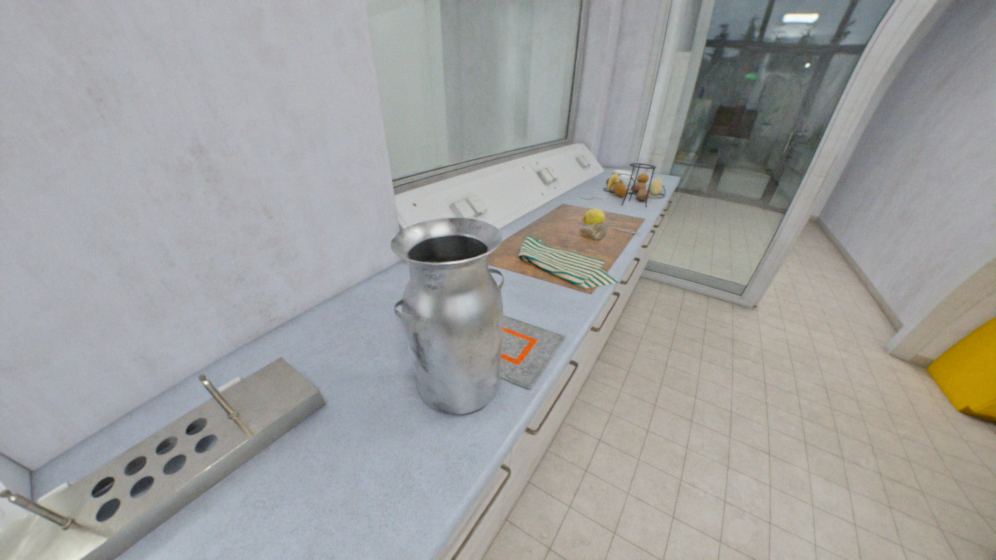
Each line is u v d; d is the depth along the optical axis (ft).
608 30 5.753
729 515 3.799
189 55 1.474
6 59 1.004
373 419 1.802
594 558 3.573
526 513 4.051
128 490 1.314
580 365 3.888
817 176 5.430
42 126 1.147
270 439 1.660
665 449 4.662
